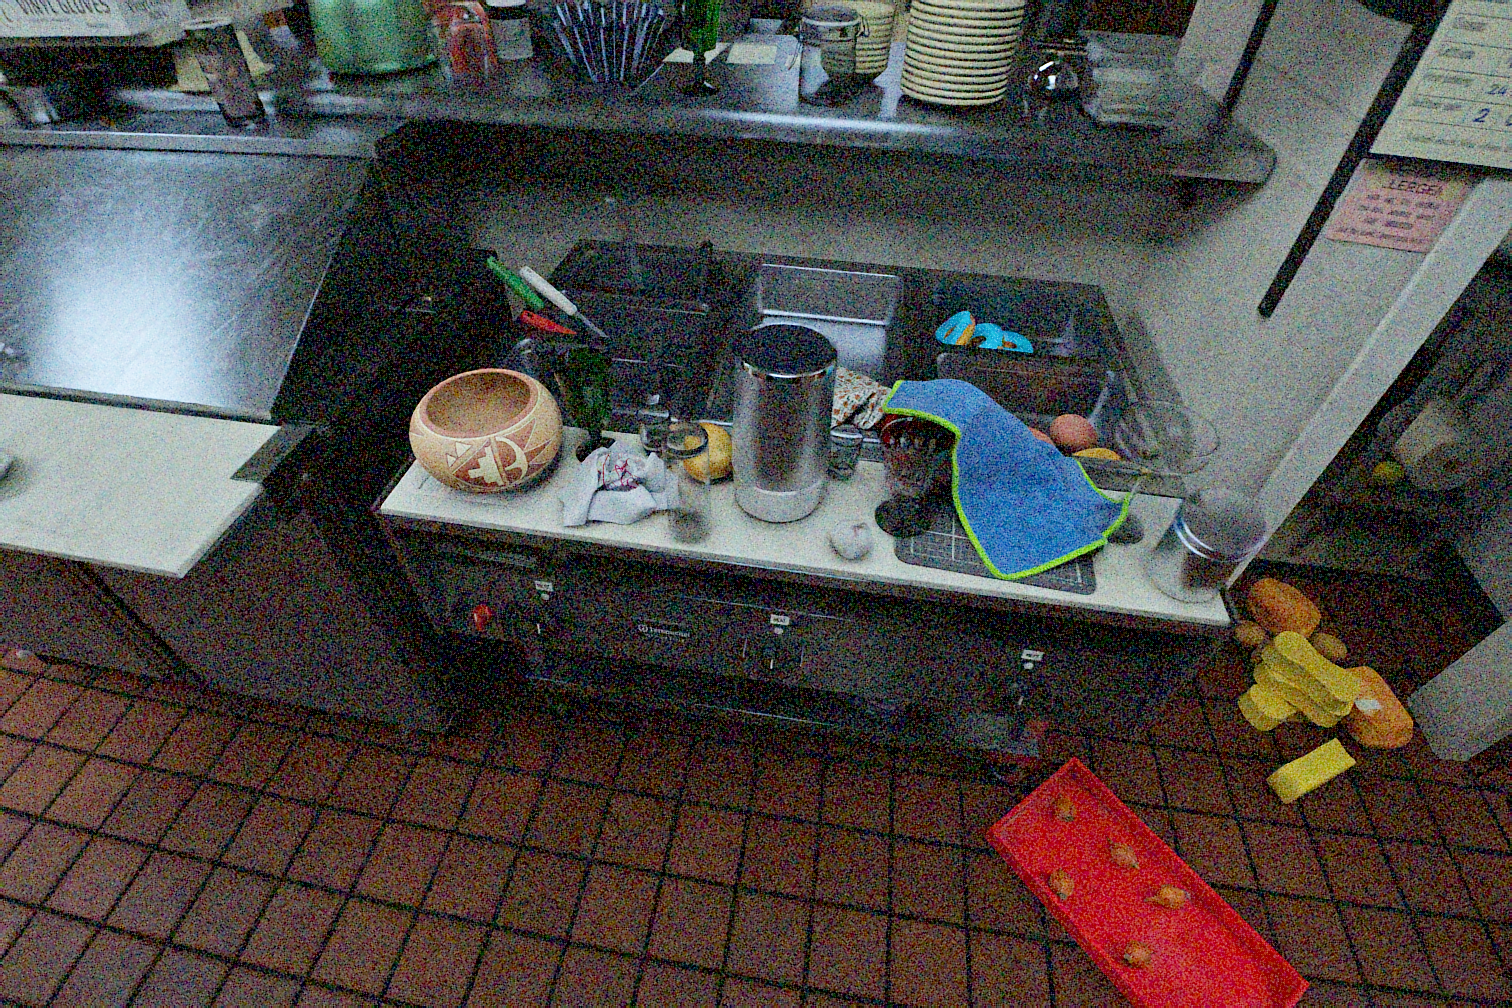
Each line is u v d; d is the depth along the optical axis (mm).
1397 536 2070
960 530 866
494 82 1115
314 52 1284
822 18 949
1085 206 1269
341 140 1026
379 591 1111
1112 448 1077
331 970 1239
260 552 1015
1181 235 1213
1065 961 1270
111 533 776
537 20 1060
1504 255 1455
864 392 1129
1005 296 1330
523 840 1417
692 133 1045
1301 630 1673
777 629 975
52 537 769
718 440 898
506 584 1017
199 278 995
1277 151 943
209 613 1186
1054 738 1593
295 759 1527
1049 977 1252
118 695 1627
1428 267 831
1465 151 730
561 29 1044
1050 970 1260
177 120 1110
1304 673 1535
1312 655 1551
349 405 977
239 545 815
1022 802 1440
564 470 939
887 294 1363
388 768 1518
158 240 1024
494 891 1345
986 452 823
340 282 1015
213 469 856
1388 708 1509
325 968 1241
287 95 1098
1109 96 972
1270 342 948
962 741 1364
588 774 1519
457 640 1379
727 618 983
